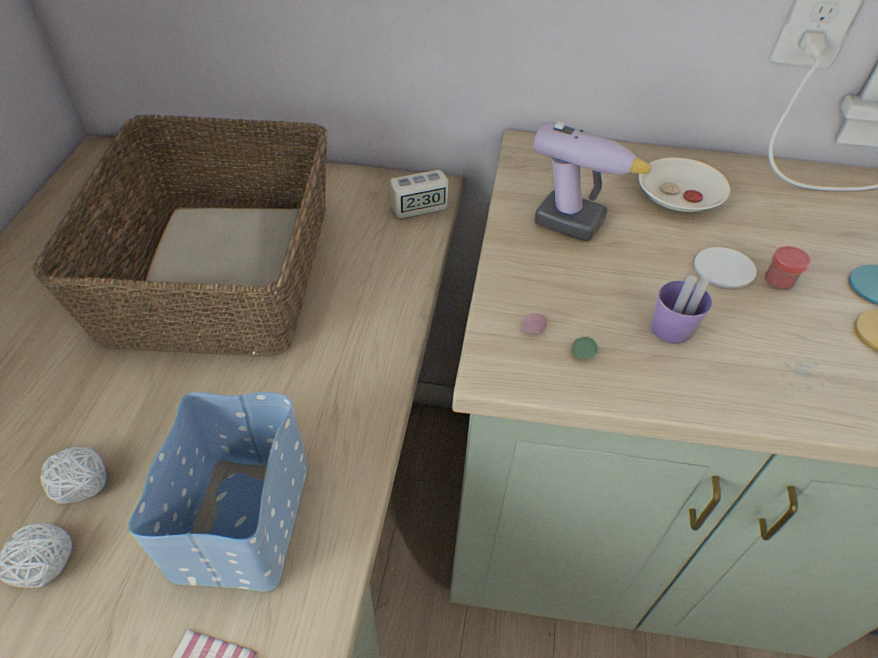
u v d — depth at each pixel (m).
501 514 1.054
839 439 0.788
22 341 0.982
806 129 1.108
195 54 1.156
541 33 1.048
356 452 0.882
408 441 1.764
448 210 1.202
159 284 0.846
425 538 1.596
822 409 0.815
